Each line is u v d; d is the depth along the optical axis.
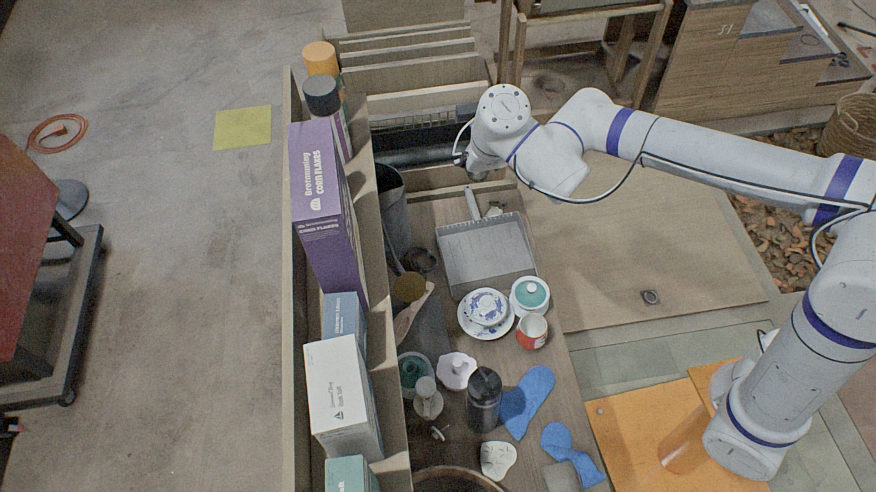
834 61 2.939
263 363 2.304
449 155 1.868
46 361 2.179
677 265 2.483
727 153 0.991
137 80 3.300
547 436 1.321
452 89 1.943
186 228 2.695
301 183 0.816
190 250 2.624
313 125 0.880
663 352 2.281
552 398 1.375
